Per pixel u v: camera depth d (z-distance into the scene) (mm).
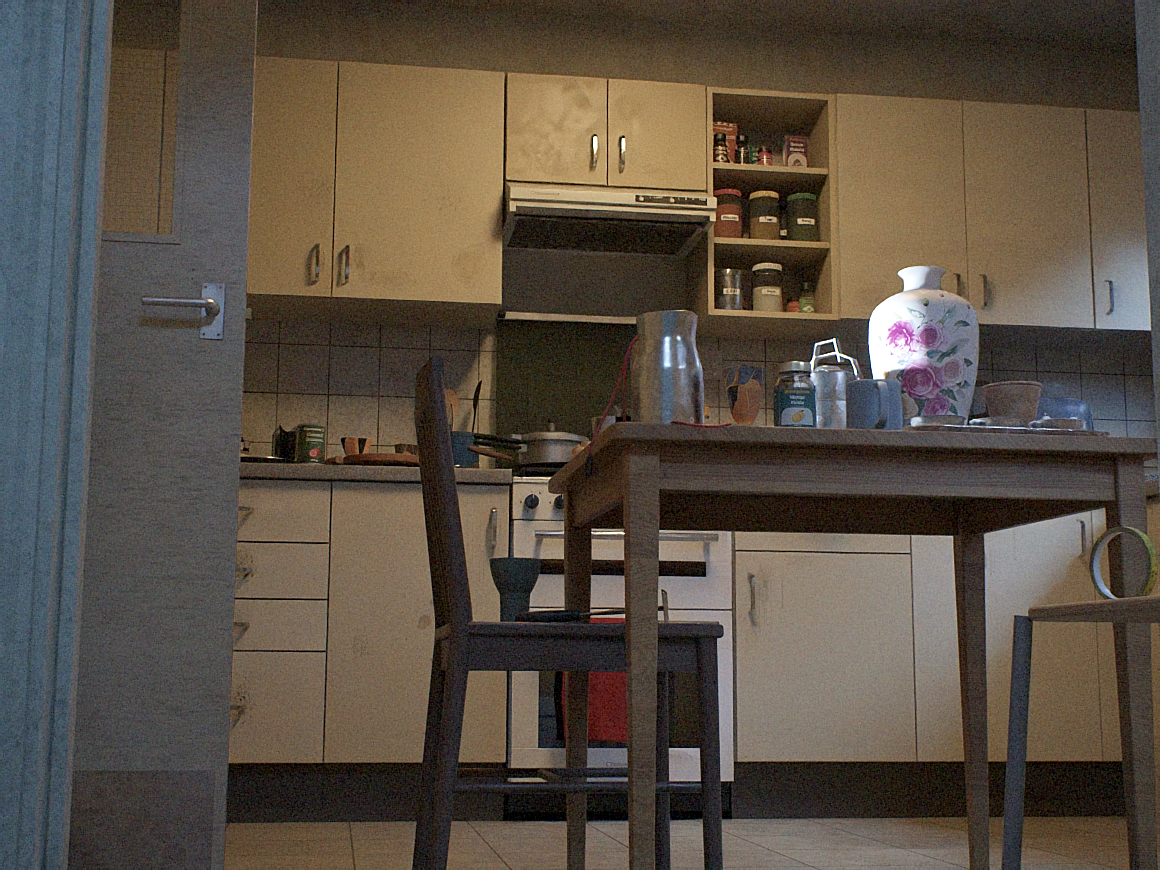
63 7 1137
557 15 4957
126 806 2659
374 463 4128
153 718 2689
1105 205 4791
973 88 5139
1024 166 4769
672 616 4127
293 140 4437
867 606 4219
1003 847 1815
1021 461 2470
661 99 4624
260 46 4795
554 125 4561
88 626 2694
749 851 3365
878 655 4203
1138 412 5054
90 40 1188
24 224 1106
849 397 2489
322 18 4839
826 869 3058
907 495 2436
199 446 2770
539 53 4929
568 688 2933
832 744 4147
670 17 4974
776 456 2410
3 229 1101
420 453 2789
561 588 4094
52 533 1092
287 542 4201
